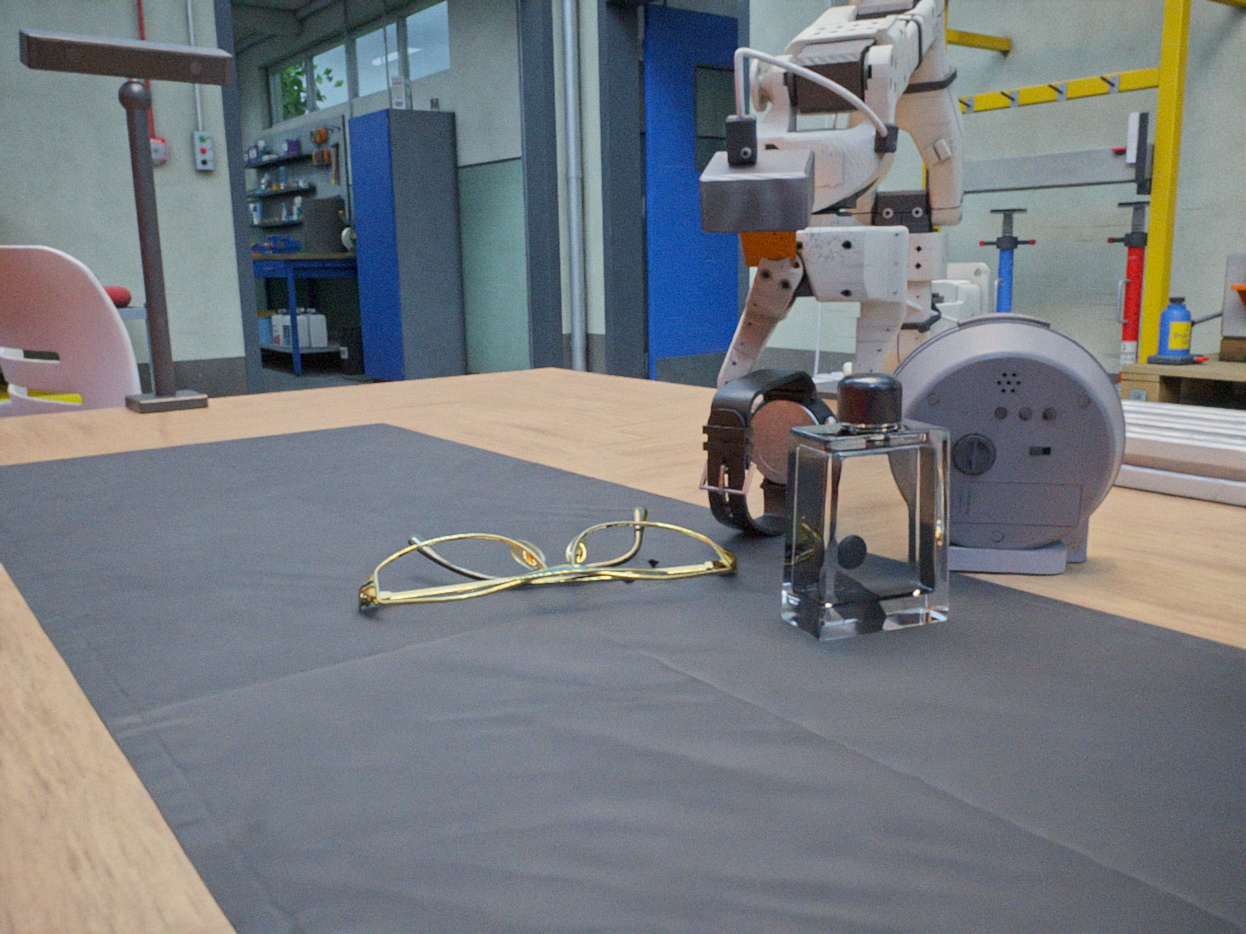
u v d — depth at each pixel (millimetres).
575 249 5844
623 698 322
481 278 6890
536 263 5974
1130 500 562
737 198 423
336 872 234
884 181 4243
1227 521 516
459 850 241
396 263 6797
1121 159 3034
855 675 336
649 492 601
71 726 313
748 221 427
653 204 5863
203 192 4771
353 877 232
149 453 760
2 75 4264
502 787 270
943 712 308
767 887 225
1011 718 303
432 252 6929
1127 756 279
